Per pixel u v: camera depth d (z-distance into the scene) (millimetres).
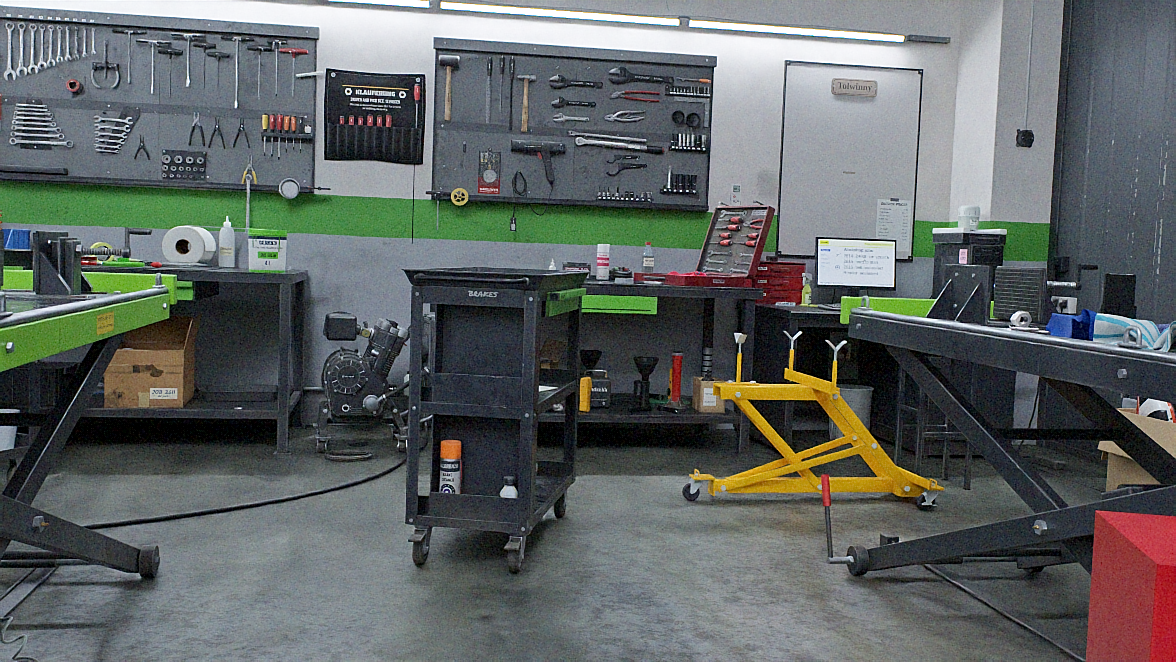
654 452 5556
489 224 6096
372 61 5933
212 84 5786
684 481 4873
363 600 3089
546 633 2878
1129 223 5485
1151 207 5332
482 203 6082
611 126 6148
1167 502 2153
